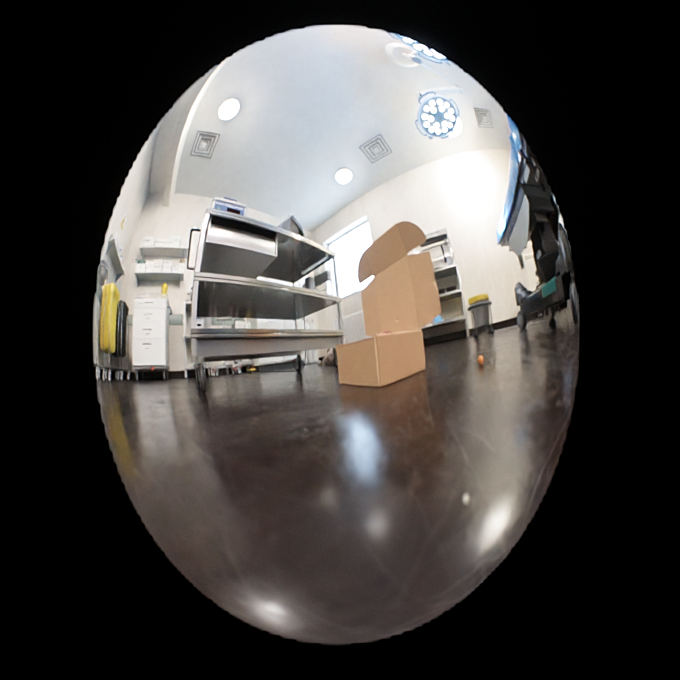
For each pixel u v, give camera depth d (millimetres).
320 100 1381
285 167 2561
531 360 166
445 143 1824
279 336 879
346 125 1885
